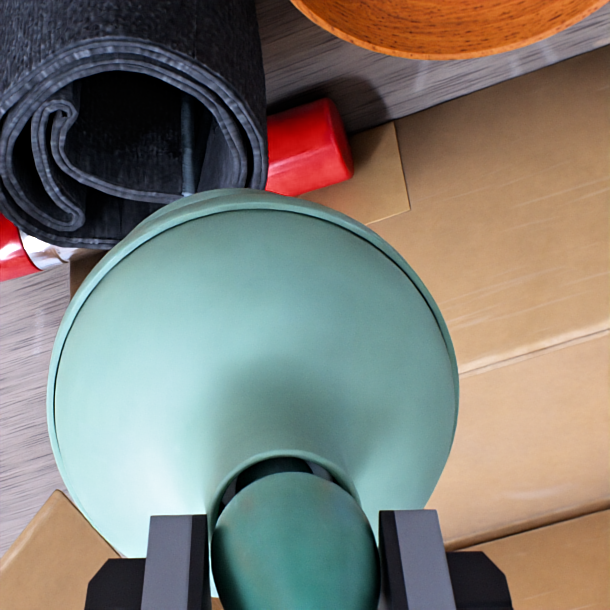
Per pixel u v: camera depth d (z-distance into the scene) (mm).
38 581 560
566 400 717
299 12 556
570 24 495
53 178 497
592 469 756
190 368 233
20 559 550
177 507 238
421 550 190
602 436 738
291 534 188
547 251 530
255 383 230
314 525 189
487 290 530
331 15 493
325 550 185
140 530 244
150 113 529
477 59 575
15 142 505
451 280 539
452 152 572
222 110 481
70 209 506
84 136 507
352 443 234
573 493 770
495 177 557
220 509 229
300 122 569
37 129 485
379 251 250
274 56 570
